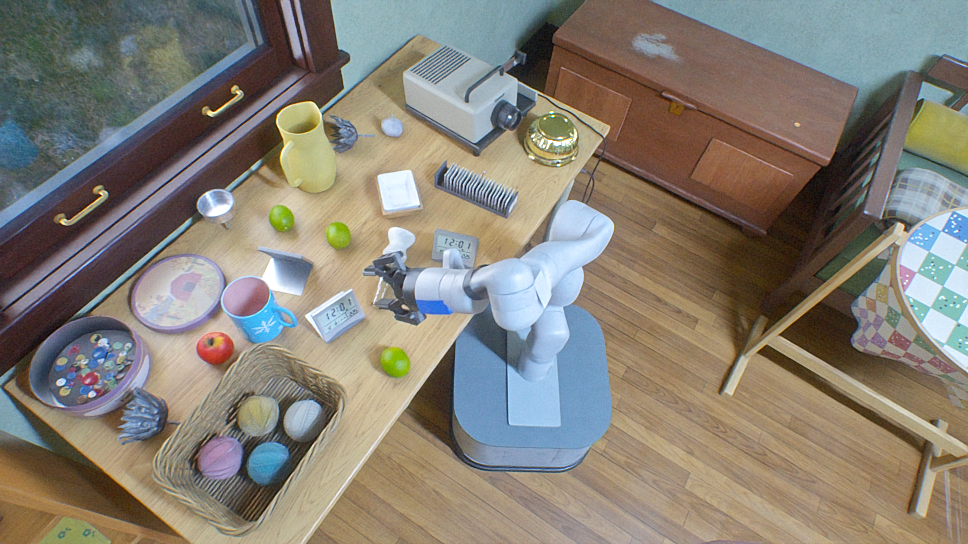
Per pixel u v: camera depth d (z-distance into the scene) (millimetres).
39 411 1084
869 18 2022
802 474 1886
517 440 1574
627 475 1840
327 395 1105
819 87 2125
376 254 1329
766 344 2133
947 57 1933
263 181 1416
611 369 2031
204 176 1270
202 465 993
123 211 1184
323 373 1054
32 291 1073
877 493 1872
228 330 1200
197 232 1323
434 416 1892
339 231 1289
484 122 1436
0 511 990
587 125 1597
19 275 1089
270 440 1082
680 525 1772
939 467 1852
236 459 1011
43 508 946
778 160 2049
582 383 1678
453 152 1517
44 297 1072
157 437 1076
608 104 2276
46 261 1109
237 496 1026
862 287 1868
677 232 2381
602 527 1751
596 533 1741
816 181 2507
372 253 1329
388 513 1724
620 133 2357
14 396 1170
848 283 1887
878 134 2034
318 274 1289
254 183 1411
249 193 1393
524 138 1558
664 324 2144
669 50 2174
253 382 1115
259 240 1324
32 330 1107
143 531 1266
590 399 1653
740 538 1766
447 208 1416
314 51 1400
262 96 1392
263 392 1130
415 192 1372
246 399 1058
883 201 1687
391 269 987
